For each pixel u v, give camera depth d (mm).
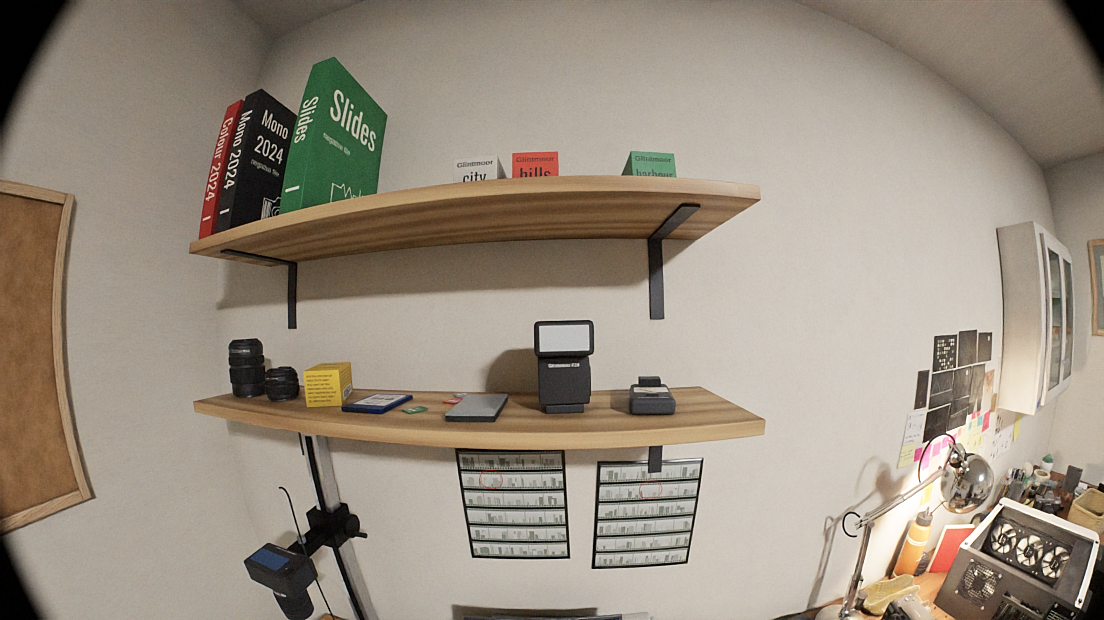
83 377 197
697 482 573
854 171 550
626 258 564
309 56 555
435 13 549
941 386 560
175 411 432
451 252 568
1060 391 357
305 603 338
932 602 376
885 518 575
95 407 218
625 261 565
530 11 548
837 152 549
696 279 564
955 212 544
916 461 569
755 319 565
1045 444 556
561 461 575
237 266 574
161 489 346
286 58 555
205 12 274
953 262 550
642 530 579
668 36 546
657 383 474
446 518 584
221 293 577
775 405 569
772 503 576
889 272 556
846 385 566
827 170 551
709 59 547
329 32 552
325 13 541
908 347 561
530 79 555
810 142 550
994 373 556
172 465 395
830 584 583
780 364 567
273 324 577
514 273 568
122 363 299
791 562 581
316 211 348
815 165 552
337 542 466
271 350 579
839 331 563
